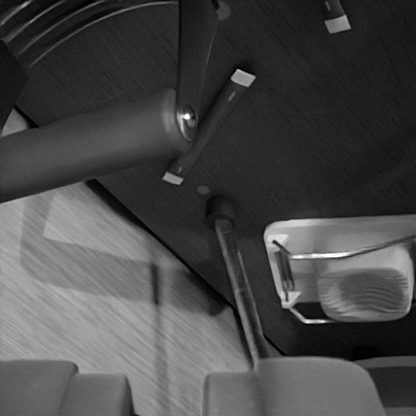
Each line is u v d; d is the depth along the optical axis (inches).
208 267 27.17
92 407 1.99
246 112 22.12
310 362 2.16
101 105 22.48
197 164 23.74
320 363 2.16
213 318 28.36
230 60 20.92
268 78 21.21
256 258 26.57
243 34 20.30
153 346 25.48
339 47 20.28
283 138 22.67
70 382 2.11
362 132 22.21
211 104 22.05
